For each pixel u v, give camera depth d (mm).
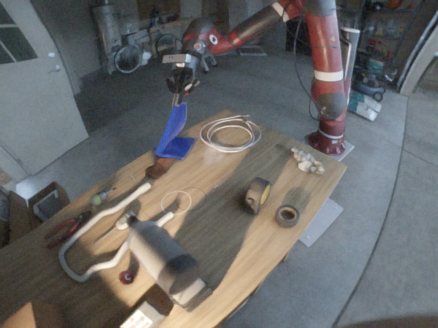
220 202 574
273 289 1070
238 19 5037
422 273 971
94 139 2267
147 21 4680
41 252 442
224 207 561
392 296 903
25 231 895
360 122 2307
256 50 4898
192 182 631
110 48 3964
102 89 3580
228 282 415
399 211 1336
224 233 505
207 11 5771
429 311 837
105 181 648
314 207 543
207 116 2441
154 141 2138
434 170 1632
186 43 631
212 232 508
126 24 4323
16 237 804
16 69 1374
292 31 4506
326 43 543
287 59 4271
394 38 2996
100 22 3481
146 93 3106
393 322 100
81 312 341
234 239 492
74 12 3355
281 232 498
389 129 2210
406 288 922
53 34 2773
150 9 4494
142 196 598
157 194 602
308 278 1093
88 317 335
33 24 1335
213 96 2836
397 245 1131
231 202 572
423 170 1644
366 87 2864
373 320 118
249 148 734
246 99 2729
